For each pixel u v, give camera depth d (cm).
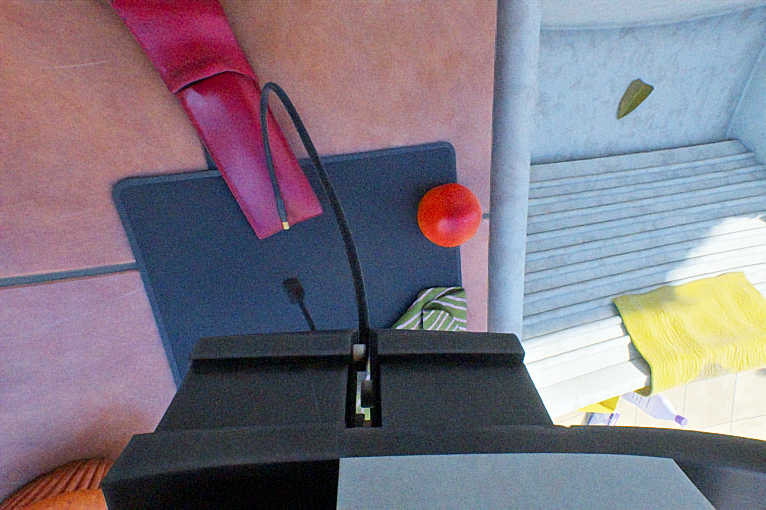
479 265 42.2
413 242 38.1
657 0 64.5
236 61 27.0
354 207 34.9
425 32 33.8
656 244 74.3
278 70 30.2
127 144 28.0
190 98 27.8
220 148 29.1
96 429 32.0
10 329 28.6
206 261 31.4
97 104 27.0
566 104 75.4
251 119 28.4
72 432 31.5
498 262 46.9
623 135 82.7
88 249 28.7
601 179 76.8
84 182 27.7
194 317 32.1
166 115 28.3
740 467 5.3
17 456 30.8
